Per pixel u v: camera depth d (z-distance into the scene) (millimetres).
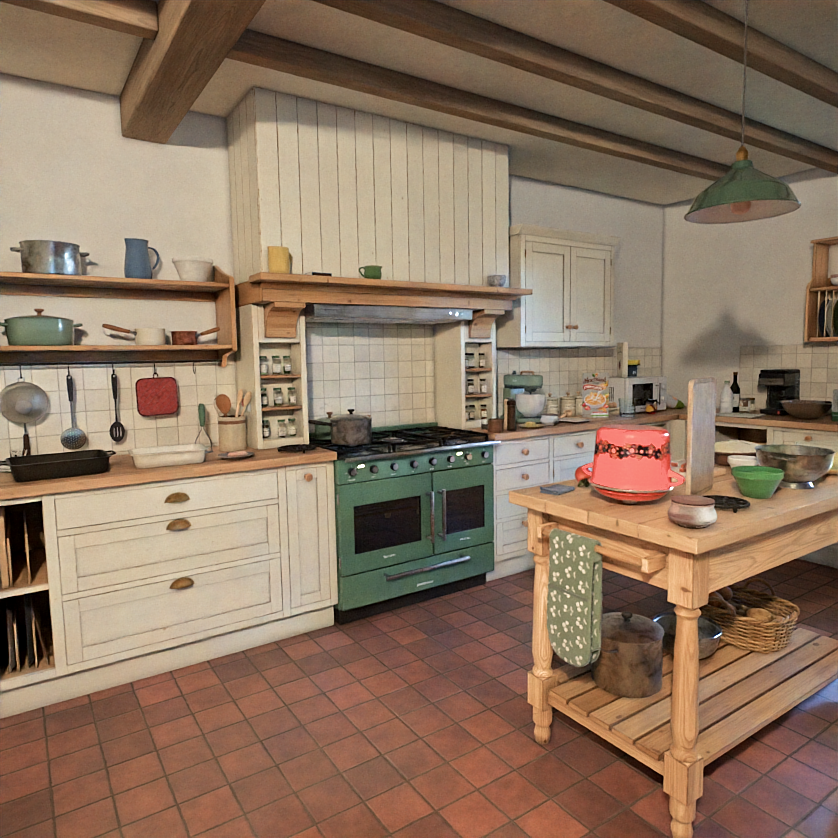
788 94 3017
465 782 1966
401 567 3247
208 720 2330
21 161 2711
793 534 1912
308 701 2447
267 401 3178
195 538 2686
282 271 2834
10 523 2770
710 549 1562
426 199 3381
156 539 2596
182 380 3146
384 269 3266
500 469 3647
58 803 1905
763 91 2977
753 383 4699
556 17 2291
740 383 4783
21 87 2692
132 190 2964
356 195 3149
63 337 2655
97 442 2949
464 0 2171
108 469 2608
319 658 2797
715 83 2878
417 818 1817
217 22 1942
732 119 3227
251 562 2828
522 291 3629
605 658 2060
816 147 3740
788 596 3407
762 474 1883
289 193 2947
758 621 2278
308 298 3018
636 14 2113
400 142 3265
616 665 2034
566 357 4694
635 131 3483
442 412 3970
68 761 2105
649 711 1952
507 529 3705
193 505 2664
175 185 3069
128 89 2692
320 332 3551
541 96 2989
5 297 2714
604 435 1844
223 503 2736
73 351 2859
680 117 3044
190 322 3156
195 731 2263
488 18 2289
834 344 4220
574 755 2089
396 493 3196
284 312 3039
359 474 3070
